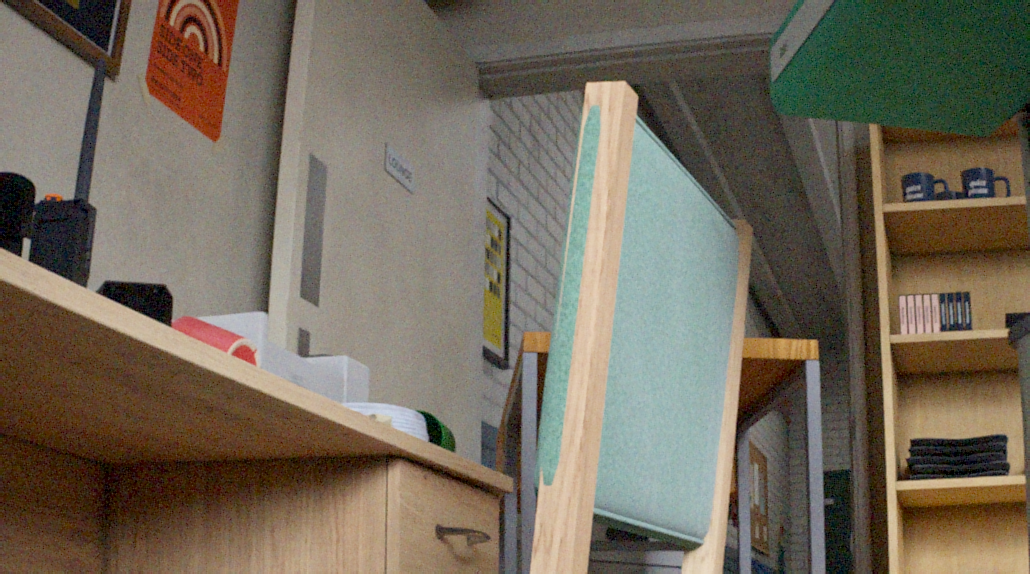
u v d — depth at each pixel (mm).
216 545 1830
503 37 3743
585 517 1097
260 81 2779
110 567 1859
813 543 2281
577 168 1138
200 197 2528
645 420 1236
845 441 11962
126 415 1512
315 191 2688
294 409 1485
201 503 1848
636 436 1209
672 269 1278
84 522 1822
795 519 11913
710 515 1448
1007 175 3353
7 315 1060
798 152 7266
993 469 2923
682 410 1337
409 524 1818
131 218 2281
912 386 3298
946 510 3222
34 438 1669
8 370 1267
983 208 3009
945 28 1109
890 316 3105
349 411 1604
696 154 7287
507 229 4551
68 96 2076
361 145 2923
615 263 1139
